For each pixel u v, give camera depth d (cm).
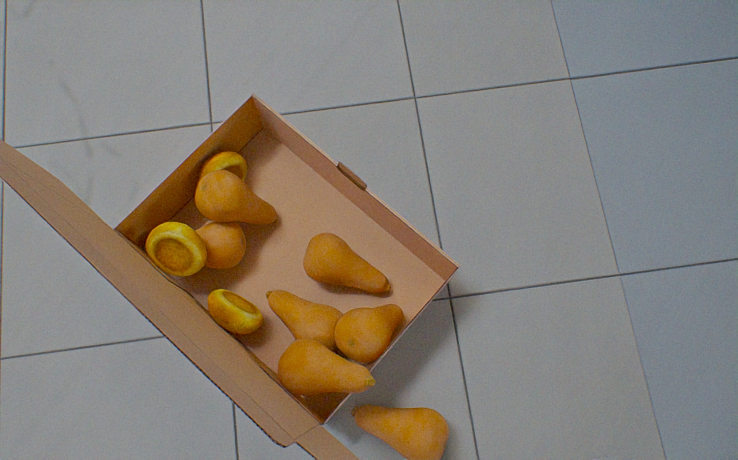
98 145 88.8
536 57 92.3
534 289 83.1
